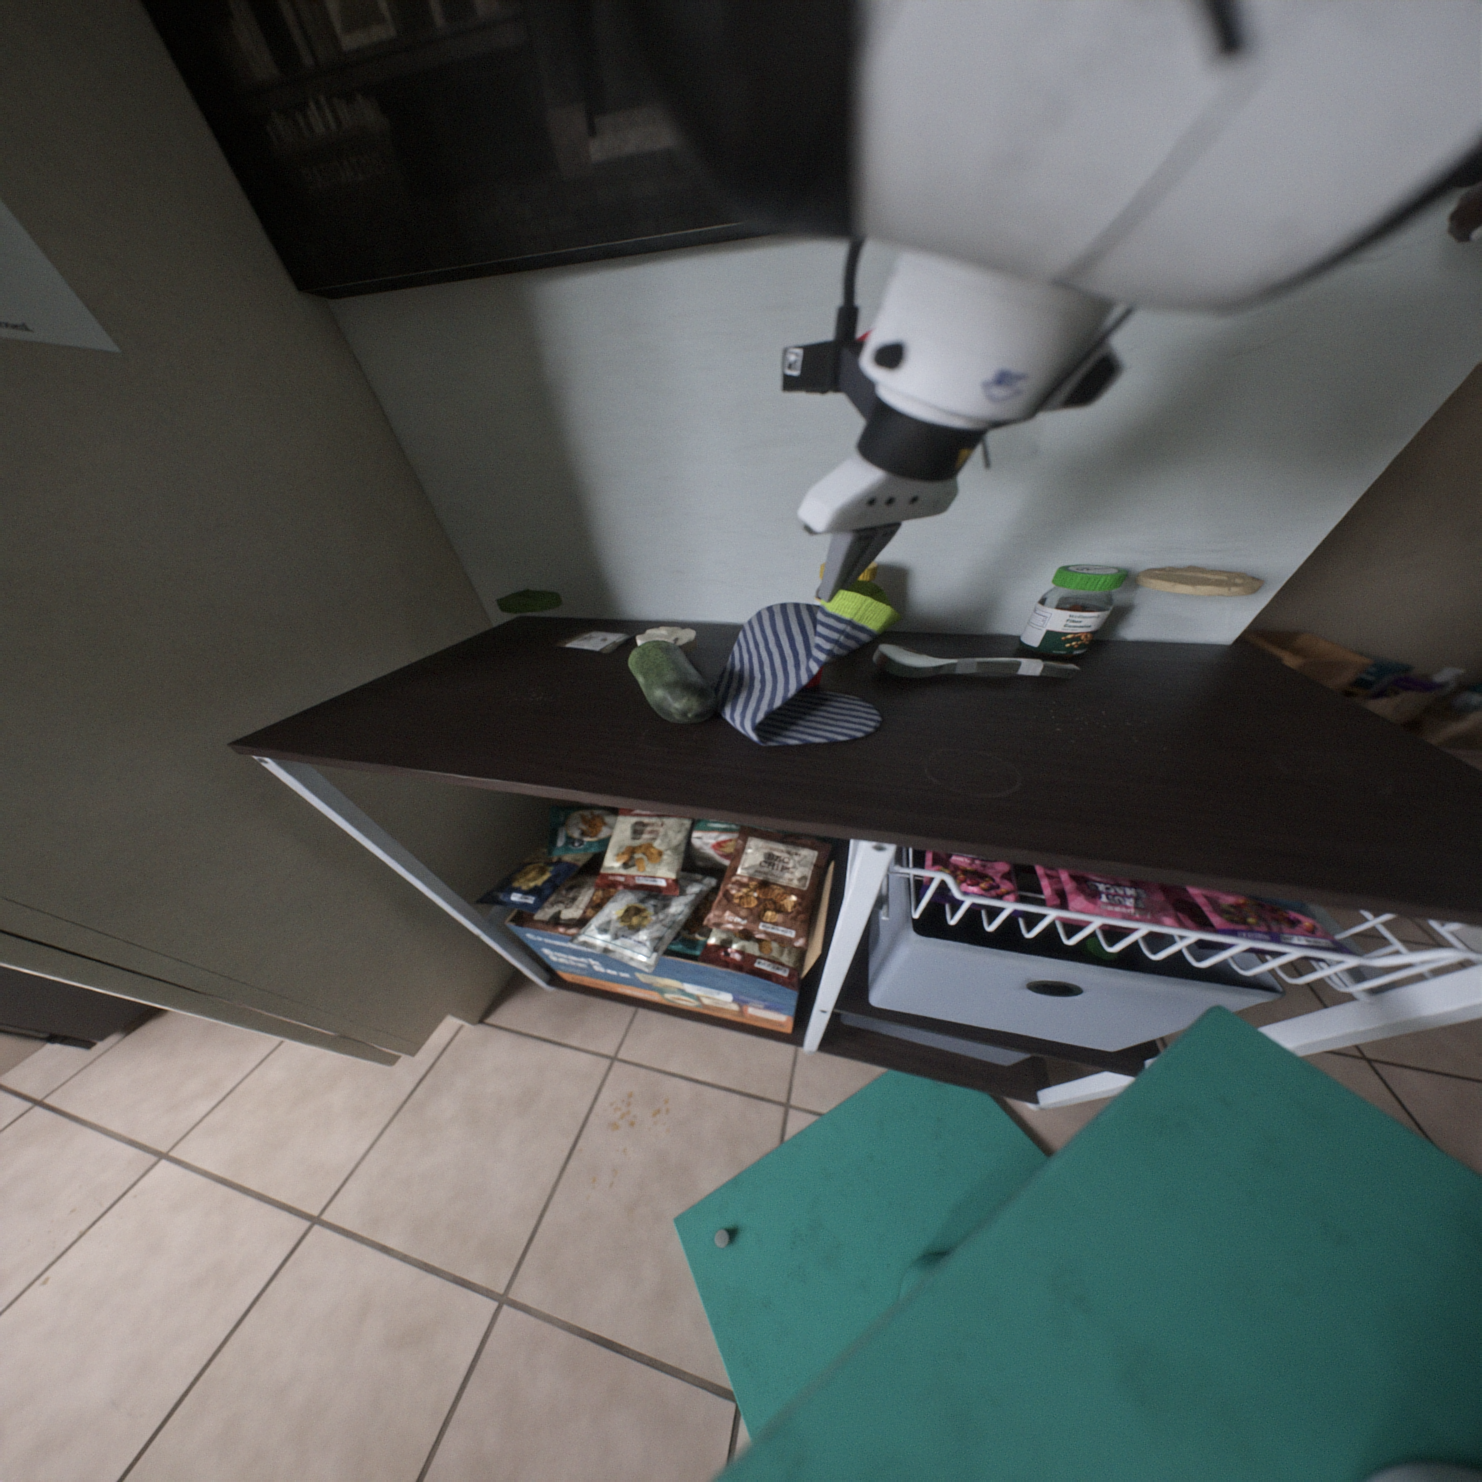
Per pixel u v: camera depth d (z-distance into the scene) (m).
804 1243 0.596
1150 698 0.391
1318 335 0.338
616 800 0.304
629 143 0.324
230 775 0.448
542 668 0.496
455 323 0.451
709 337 0.415
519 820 0.877
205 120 0.365
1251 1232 0.192
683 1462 0.474
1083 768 0.310
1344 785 0.286
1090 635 0.444
